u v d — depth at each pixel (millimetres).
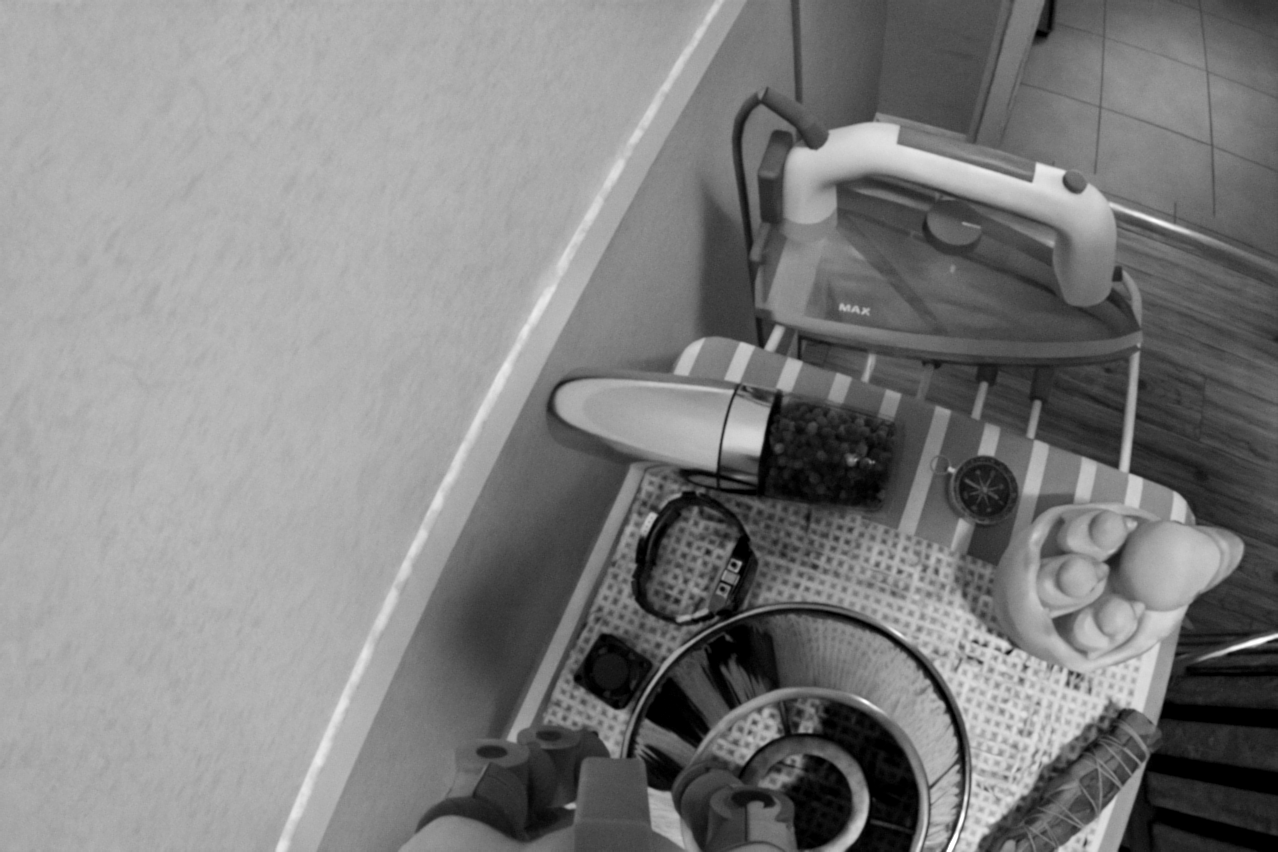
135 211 153
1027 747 326
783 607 377
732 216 668
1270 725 350
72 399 151
